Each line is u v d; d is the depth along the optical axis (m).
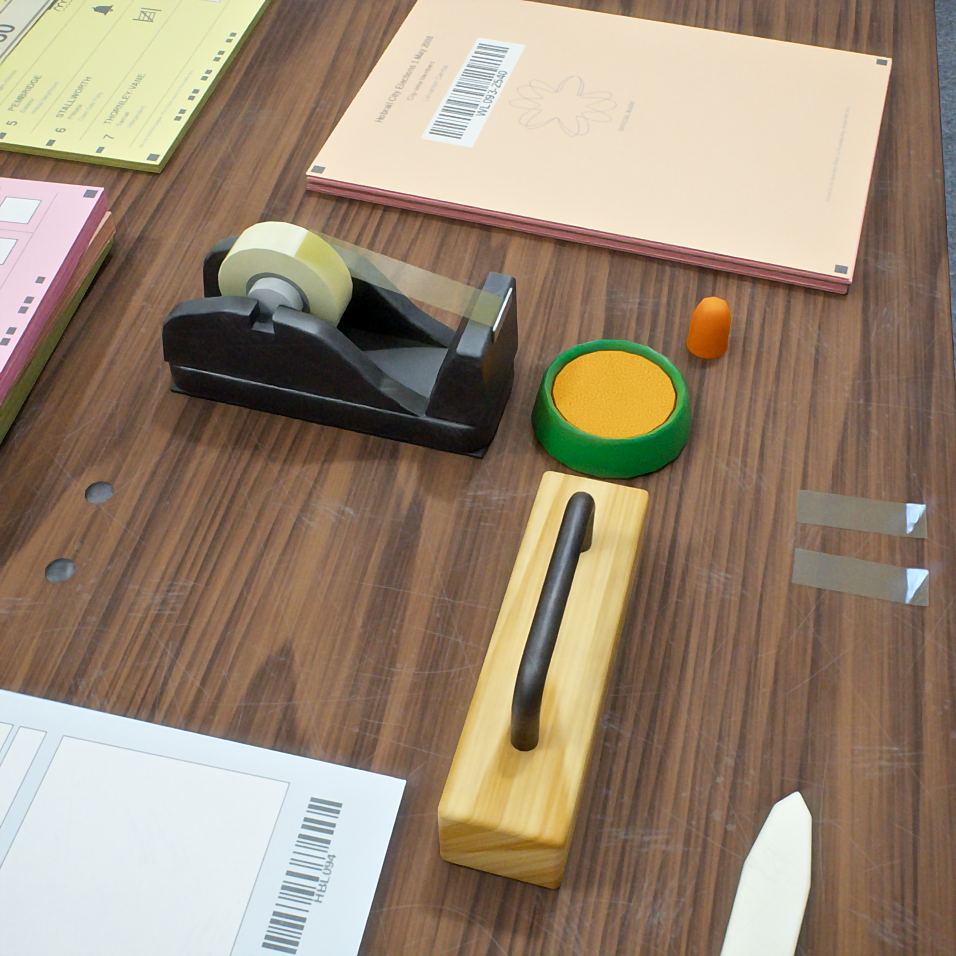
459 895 0.460
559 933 0.451
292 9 0.845
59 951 0.442
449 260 0.683
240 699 0.512
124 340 0.645
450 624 0.534
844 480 0.583
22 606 0.541
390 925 0.453
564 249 0.688
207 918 0.449
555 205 0.694
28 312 0.605
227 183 0.726
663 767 0.492
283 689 0.515
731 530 0.565
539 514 0.520
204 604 0.542
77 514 0.573
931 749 0.496
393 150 0.727
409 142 0.732
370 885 0.456
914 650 0.525
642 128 0.739
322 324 0.567
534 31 0.806
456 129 0.739
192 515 0.572
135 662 0.523
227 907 0.452
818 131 0.736
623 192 0.701
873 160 0.721
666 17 0.836
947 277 0.671
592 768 0.492
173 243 0.693
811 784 0.487
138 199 0.718
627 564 0.504
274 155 0.743
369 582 0.548
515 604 0.492
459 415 0.576
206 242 0.693
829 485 0.581
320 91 0.784
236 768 0.486
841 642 0.527
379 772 0.491
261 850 0.465
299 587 0.547
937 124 0.759
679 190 0.702
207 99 0.779
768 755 0.495
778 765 0.492
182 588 0.547
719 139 0.732
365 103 0.757
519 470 0.588
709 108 0.751
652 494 0.579
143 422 0.609
